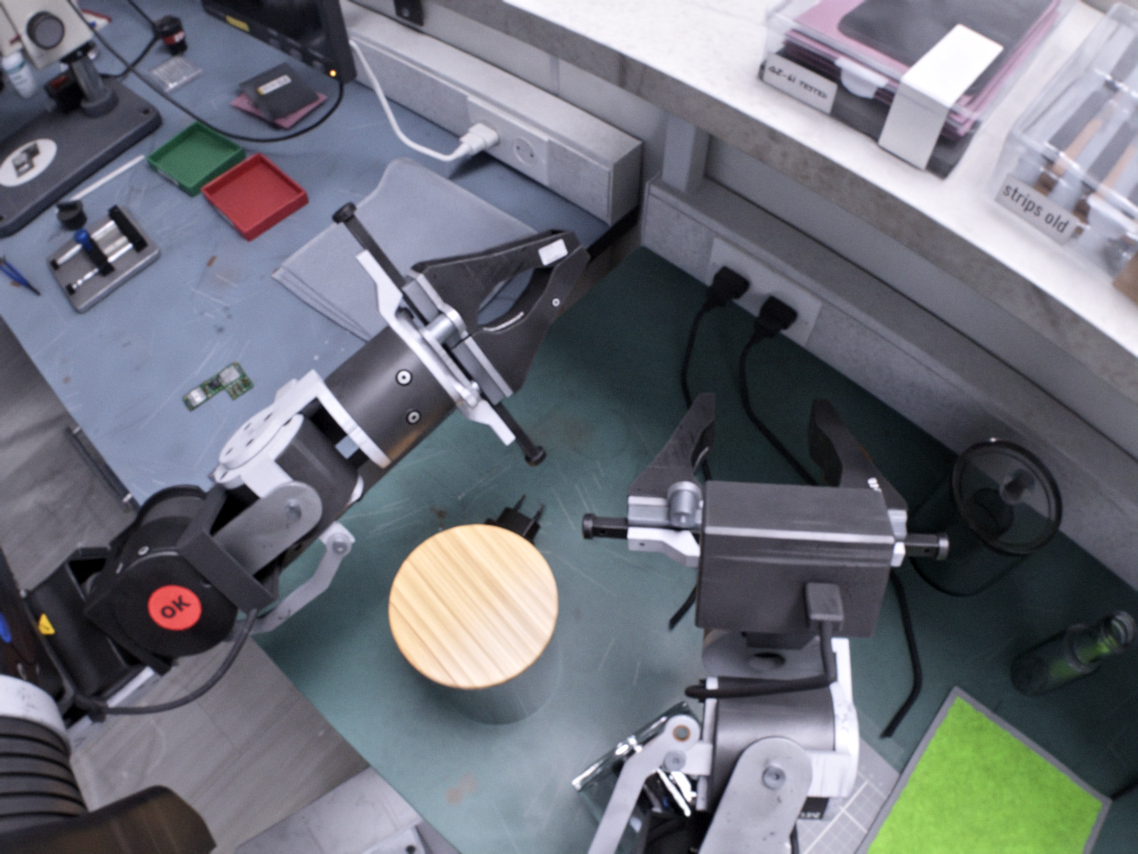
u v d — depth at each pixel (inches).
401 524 26.14
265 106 36.74
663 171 28.52
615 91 29.26
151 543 13.77
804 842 20.89
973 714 22.39
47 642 13.46
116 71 40.60
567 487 26.73
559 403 28.36
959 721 22.31
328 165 35.01
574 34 13.40
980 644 23.68
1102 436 23.35
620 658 23.86
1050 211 10.29
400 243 32.05
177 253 32.59
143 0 45.02
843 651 12.08
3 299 31.82
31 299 31.70
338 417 14.52
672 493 14.35
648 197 29.38
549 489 26.71
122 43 42.26
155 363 29.64
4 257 33.02
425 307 15.06
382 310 14.91
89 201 34.74
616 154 29.75
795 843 11.90
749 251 27.76
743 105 12.15
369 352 14.92
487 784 22.06
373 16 35.47
